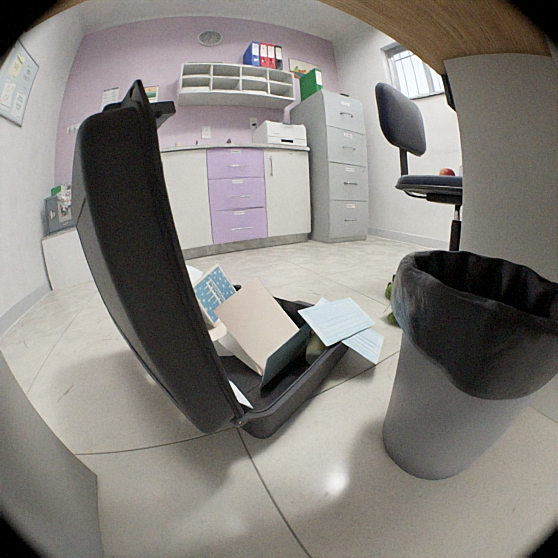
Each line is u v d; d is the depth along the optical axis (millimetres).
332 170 1681
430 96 1181
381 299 808
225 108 1651
